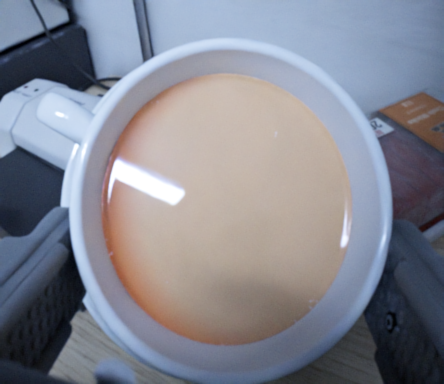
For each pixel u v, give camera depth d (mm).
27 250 79
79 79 693
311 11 392
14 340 62
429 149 228
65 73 668
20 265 74
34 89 472
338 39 378
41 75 630
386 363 52
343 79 386
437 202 195
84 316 246
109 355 212
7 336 61
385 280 65
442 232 197
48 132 386
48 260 77
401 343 51
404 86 333
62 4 660
